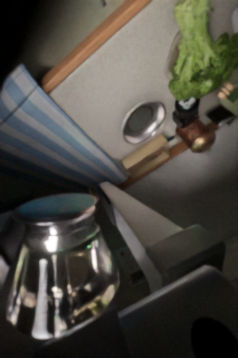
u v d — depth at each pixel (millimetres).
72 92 316
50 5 442
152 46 310
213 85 295
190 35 268
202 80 295
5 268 73
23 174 436
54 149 413
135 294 610
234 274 246
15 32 497
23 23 490
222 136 644
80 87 314
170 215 639
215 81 292
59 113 338
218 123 551
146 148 576
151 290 54
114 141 497
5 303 588
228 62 270
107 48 279
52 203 95
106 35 263
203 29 266
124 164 591
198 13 248
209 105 562
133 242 63
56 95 307
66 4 400
